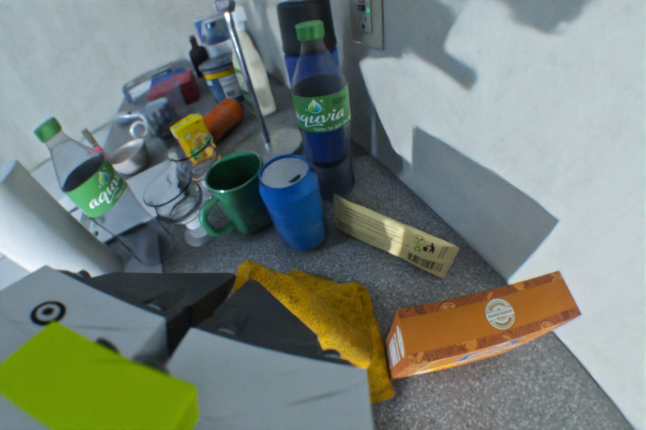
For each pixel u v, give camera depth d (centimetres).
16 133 79.2
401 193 39.1
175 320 5.9
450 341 13.9
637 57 8.4
